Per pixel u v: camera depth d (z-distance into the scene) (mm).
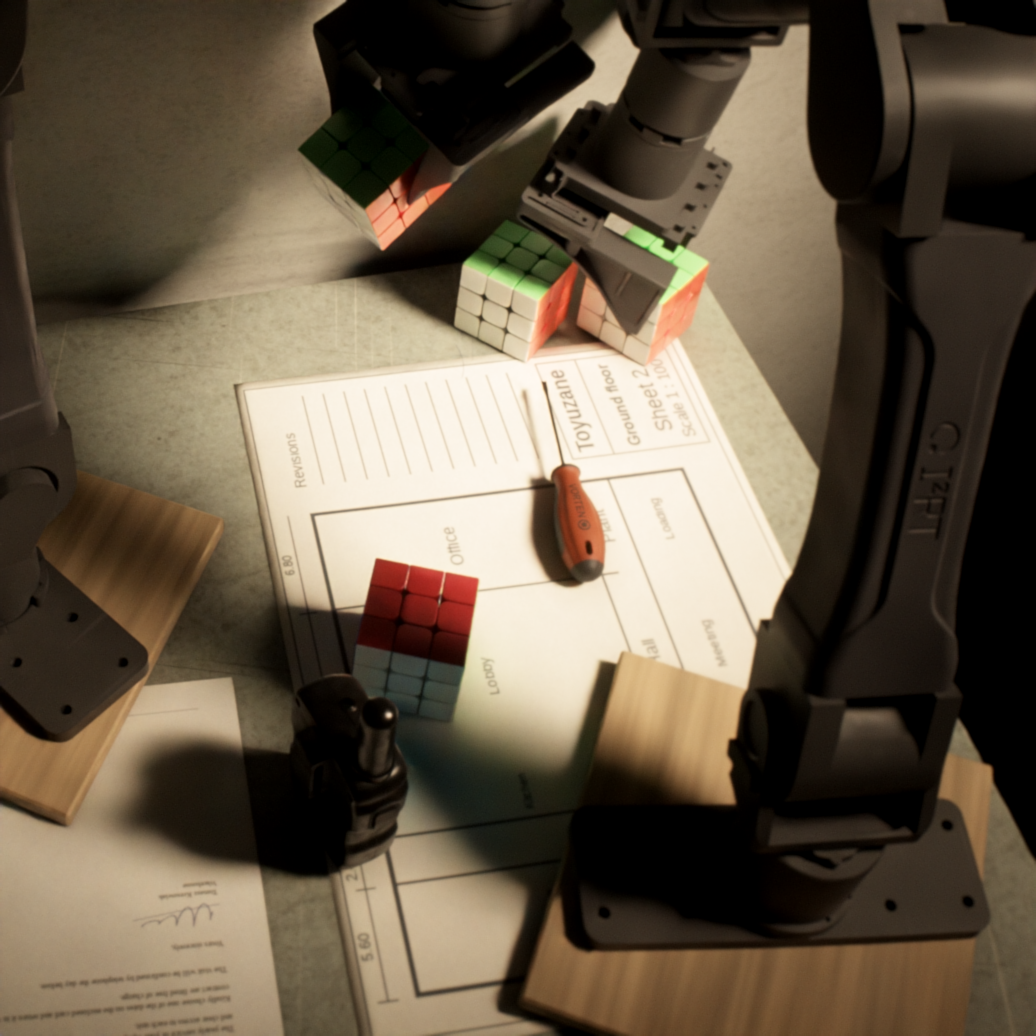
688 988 601
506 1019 613
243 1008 625
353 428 867
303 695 634
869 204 471
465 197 946
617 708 704
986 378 473
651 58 735
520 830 678
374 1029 616
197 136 878
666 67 726
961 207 477
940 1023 574
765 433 840
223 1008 626
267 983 632
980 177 444
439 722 723
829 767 536
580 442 846
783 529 790
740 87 909
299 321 935
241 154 893
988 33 444
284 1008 626
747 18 611
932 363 470
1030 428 1258
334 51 719
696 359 887
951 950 597
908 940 600
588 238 809
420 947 641
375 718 571
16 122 851
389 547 803
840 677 523
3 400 641
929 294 460
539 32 683
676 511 805
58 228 915
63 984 639
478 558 793
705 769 675
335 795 628
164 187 904
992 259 454
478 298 889
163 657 764
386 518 818
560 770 698
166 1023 622
